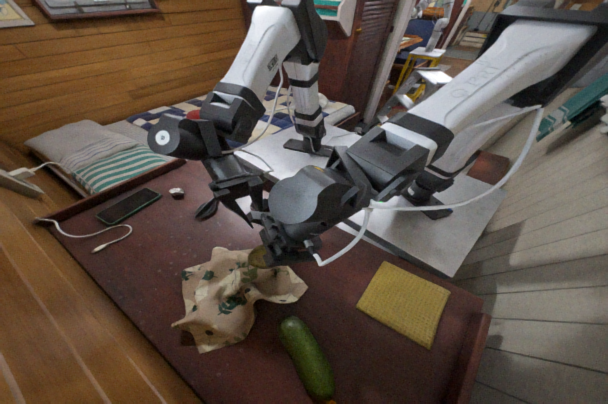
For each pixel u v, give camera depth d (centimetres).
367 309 38.0
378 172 20.4
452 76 366.6
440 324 37.4
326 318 37.8
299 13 29.5
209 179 62.8
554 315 37.6
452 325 37.3
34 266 34.5
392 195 22.9
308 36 33.5
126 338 32.8
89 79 125.5
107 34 119.6
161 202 56.3
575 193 55.4
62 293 32.8
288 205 18.6
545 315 39.0
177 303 39.2
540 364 34.0
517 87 20.3
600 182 50.9
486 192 23.0
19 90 109.4
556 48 17.5
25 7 96.0
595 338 30.5
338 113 158.7
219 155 31.7
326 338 35.8
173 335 35.8
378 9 139.4
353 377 32.3
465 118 19.5
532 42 18.0
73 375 22.1
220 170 31.9
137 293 40.4
